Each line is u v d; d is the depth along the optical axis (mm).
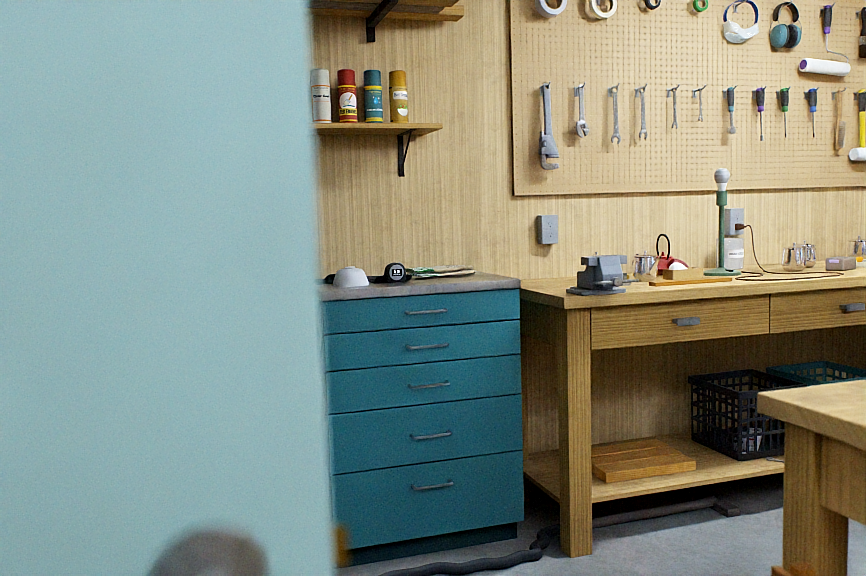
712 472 2852
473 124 2974
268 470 401
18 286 354
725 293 2621
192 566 387
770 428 2984
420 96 2901
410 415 2518
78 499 371
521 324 2888
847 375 3308
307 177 394
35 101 350
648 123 3179
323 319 2402
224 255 383
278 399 399
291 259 395
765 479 3253
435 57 2905
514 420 2633
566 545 2602
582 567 2515
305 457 407
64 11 350
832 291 2811
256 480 399
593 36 3068
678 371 3361
